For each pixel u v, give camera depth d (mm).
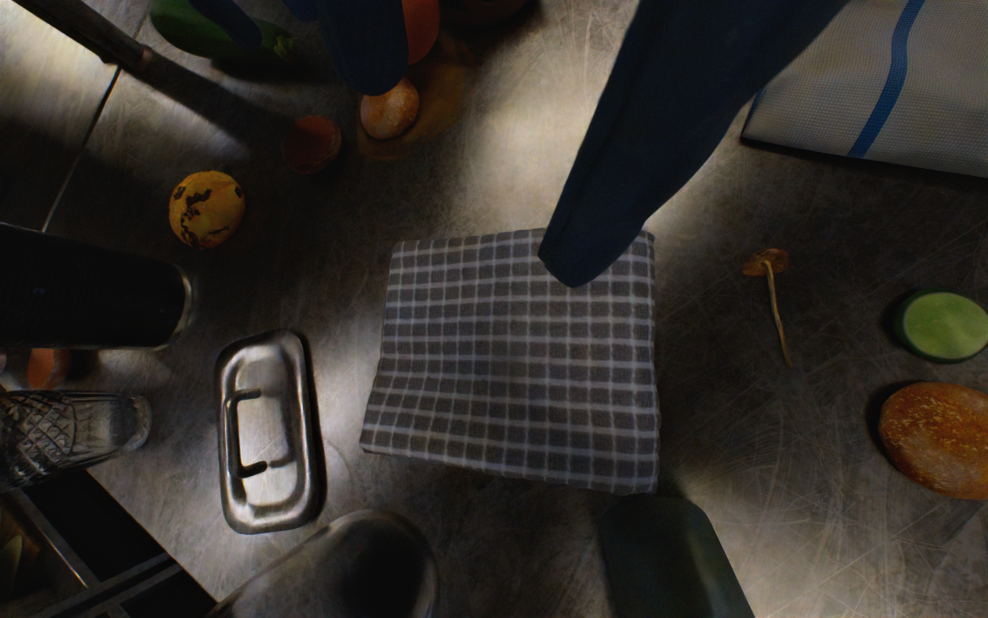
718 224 228
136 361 359
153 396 346
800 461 199
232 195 335
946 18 203
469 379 194
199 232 331
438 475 256
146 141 406
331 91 338
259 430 303
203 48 356
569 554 225
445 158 292
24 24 529
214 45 348
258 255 334
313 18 231
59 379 368
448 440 182
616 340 172
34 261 249
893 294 198
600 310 176
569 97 269
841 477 193
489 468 174
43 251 257
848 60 202
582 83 268
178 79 406
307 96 346
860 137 200
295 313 313
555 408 177
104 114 437
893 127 192
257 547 290
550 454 168
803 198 217
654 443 167
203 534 306
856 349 199
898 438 180
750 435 207
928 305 188
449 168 290
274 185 341
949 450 169
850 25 216
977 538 175
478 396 188
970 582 174
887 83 192
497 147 280
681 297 228
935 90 184
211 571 298
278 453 295
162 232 376
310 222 322
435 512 253
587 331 176
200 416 326
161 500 324
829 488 194
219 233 335
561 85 272
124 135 419
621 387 170
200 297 347
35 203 452
